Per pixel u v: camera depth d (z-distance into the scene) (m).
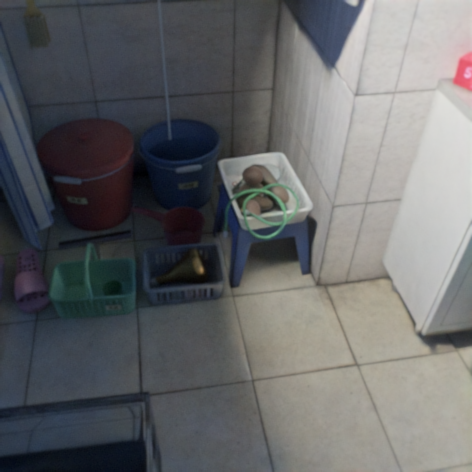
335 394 1.321
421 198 1.289
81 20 1.604
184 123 1.879
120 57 1.705
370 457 1.200
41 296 1.547
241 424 1.258
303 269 1.618
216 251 1.619
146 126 1.899
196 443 1.222
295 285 1.602
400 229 1.419
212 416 1.273
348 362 1.394
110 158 1.596
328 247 1.482
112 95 1.792
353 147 1.247
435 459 1.198
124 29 1.645
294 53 1.577
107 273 1.574
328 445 1.221
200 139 1.899
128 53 1.700
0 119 1.288
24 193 1.445
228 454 1.202
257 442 1.225
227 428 1.250
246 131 1.988
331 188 1.369
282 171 1.619
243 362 1.391
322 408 1.292
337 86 1.248
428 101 1.191
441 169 1.185
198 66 1.773
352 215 1.408
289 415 1.277
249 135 2.003
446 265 1.207
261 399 1.309
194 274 1.521
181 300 1.529
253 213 1.403
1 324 1.481
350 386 1.339
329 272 1.562
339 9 1.186
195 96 1.849
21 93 1.561
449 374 1.369
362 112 1.181
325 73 1.320
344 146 1.244
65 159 1.582
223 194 1.597
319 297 1.567
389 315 1.517
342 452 1.208
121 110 1.837
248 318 1.503
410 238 1.368
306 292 1.581
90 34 1.637
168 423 1.259
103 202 1.683
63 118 1.821
